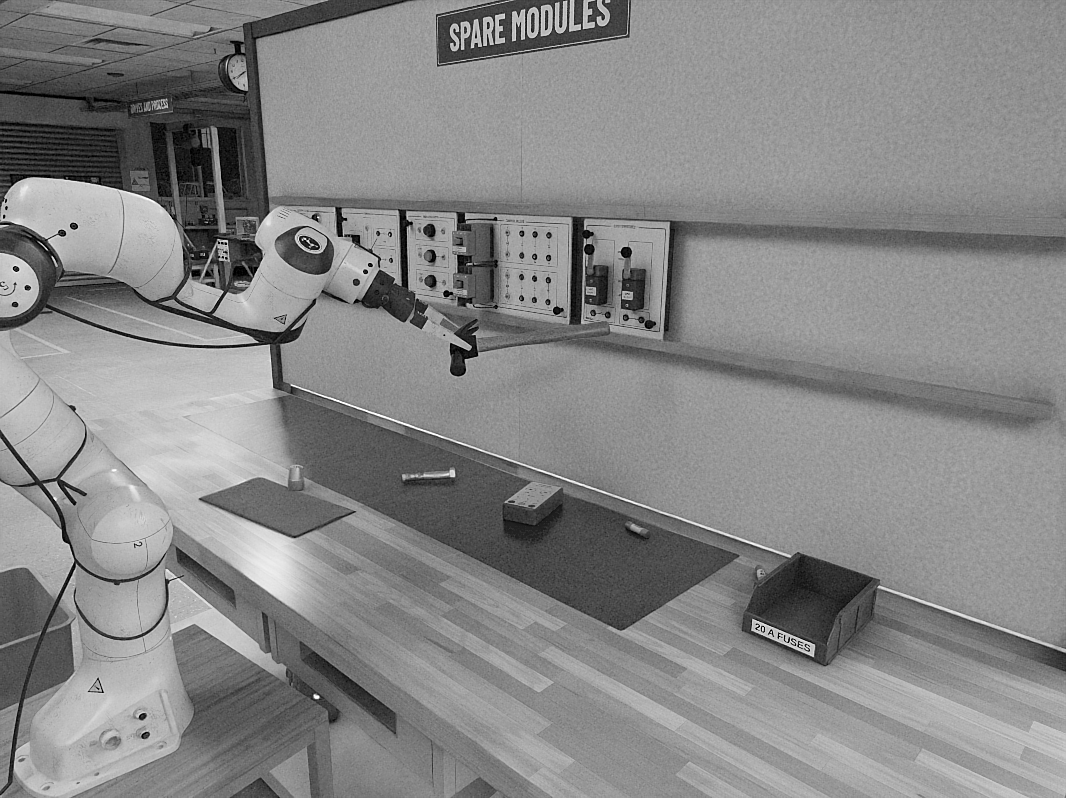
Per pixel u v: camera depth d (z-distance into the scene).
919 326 1.041
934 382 1.041
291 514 1.414
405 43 1.646
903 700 0.919
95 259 0.914
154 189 11.891
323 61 1.862
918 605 1.145
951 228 0.960
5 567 2.972
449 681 0.943
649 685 0.941
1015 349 0.967
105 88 9.666
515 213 1.470
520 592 1.155
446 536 1.336
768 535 1.263
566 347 1.493
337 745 1.735
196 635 1.317
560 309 1.424
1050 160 0.906
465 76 1.541
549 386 1.544
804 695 0.926
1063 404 0.943
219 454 1.733
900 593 1.167
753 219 1.138
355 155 1.845
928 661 0.997
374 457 1.725
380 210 1.768
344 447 1.789
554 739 0.846
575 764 0.809
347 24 1.771
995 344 0.982
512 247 1.497
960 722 0.882
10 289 0.798
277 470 1.640
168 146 10.485
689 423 1.329
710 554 1.283
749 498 1.275
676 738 0.850
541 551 1.285
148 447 1.773
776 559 1.296
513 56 1.445
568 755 0.822
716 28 1.159
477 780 1.638
